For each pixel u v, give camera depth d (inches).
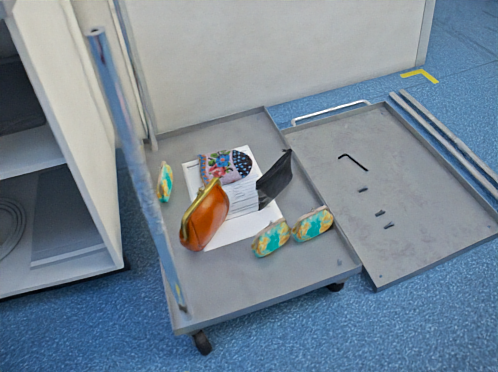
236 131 49.82
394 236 40.51
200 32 51.22
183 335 34.67
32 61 24.79
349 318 34.23
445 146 49.18
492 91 57.80
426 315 33.31
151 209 23.51
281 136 47.08
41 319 36.68
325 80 61.43
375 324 33.39
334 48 58.73
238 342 33.68
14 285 35.60
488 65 63.35
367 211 43.54
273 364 31.73
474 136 50.79
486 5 80.94
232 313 30.73
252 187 42.19
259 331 34.33
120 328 35.61
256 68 56.62
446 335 31.86
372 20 58.06
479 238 38.56
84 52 45.86
